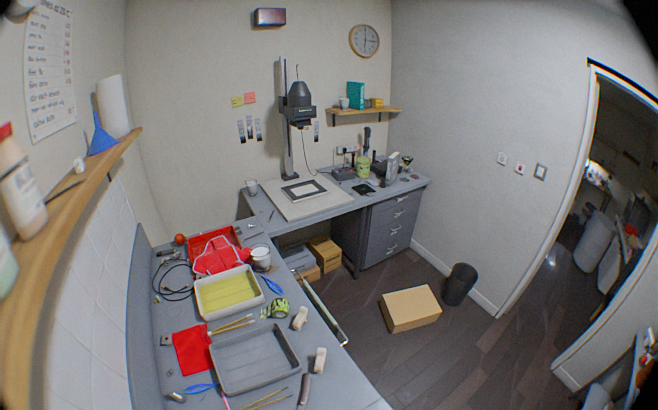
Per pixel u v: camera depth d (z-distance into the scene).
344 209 1.507
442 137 1.664
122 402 0.273
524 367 1.033
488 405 0.901
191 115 1.325
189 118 1.328
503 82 1.036
